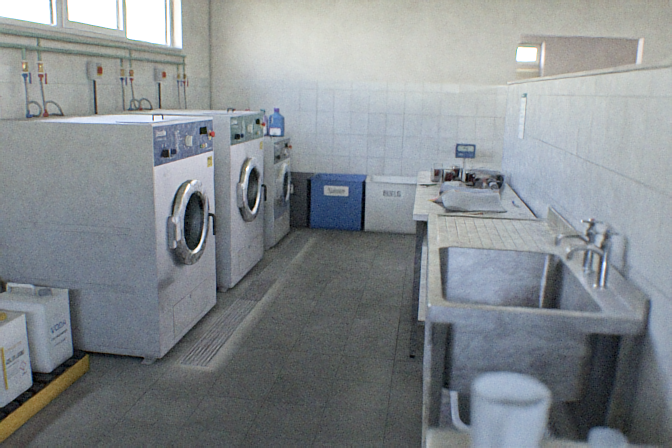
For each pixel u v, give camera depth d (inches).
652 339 62.90
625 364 66.37
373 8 261.76
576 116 101.17
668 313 59.23
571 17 250.66
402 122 270.07
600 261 74.64
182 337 145.07
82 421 106.87
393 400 118.01
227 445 101.35
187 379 124.14
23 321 106.60
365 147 274.80
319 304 170.33
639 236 68.67
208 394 118.29
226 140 170.30
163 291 131.00
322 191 259.74
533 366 69.26
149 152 121.99
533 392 38.47
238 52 274.31
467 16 256.76
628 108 74.74
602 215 83.55
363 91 269.77
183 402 114.91
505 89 260.66
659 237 62.74
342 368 131.25
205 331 149.11
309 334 149.16
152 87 220.35
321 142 277.28
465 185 171.16
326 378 126.45
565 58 416.17
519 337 68.64
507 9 253.79
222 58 275.95
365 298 176.27
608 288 75.02
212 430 105.72
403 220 257.17
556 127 116.54
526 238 102.00
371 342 145.35
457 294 95.40
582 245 74.62
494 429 35.92
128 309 130.09
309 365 132.27
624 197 74.66
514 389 39.34
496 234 104.36
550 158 120.73
